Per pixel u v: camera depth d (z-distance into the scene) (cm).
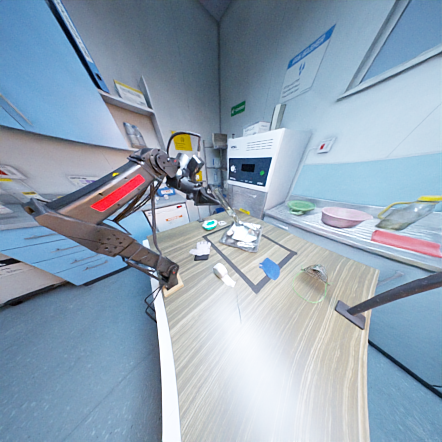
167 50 144.9
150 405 84.7
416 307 79.4
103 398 89.0
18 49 95.3
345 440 30.8
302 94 119.4
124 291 140.3
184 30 148.9
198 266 64.0
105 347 105.5
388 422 87.0
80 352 105.7
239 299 49.4
